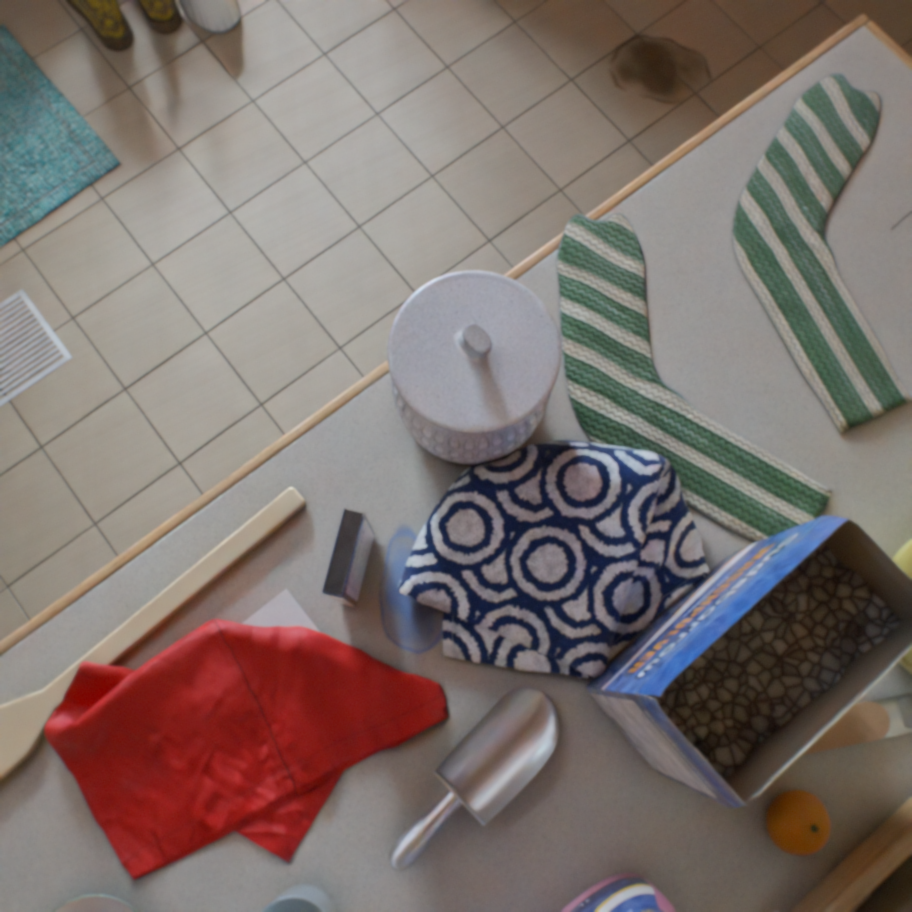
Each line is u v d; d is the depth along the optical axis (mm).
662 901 648
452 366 677
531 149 1911
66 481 1720
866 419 813
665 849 725
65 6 1999
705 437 810
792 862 723
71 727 720
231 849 723
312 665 736
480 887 717
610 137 1920
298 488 800
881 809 734
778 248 859
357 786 736
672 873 720
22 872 718
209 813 726
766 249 858
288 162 1900
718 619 562
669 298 849
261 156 1904
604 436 810
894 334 841
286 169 1896
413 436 752
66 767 736
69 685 738
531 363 677
